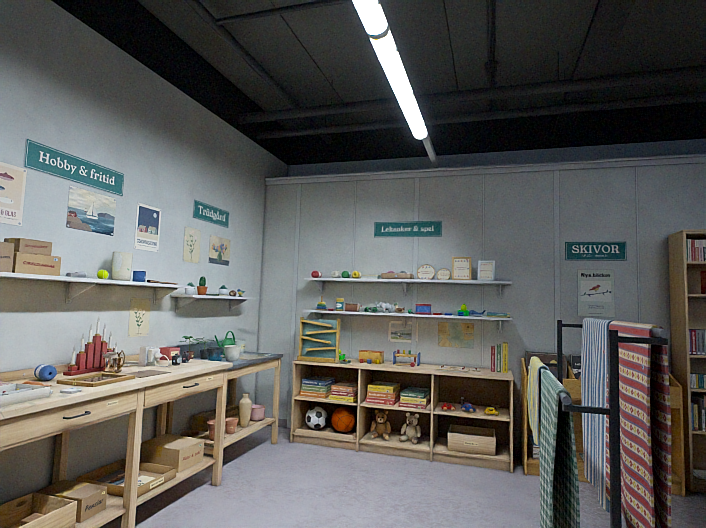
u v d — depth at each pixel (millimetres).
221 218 4315
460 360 4357
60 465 2641
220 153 4302
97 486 2469
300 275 4935
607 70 4021
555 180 4248
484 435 4139
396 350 4549
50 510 2296
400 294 4589
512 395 3780
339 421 4286
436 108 4913
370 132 5435
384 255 4676
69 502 2266
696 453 3720
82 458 2870
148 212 3405
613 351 1439
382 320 4619
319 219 4930
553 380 1727
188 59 3843
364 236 4760
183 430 3810
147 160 3394
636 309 3958
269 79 4015
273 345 4953
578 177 4196
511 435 3754
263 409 4189
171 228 3652
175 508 2904
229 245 4456
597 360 2133
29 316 2535
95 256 2955
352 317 4717
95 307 2957
